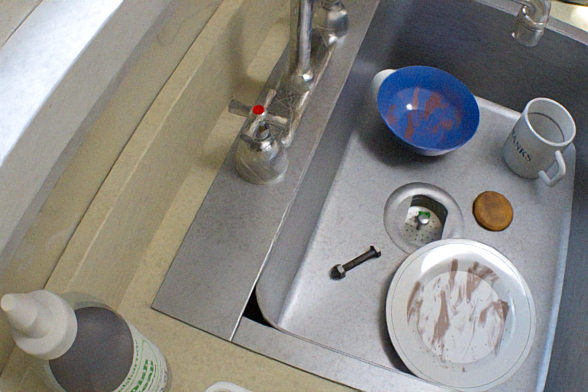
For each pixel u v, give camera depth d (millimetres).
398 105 741
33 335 215
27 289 311
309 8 429
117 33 240
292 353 406
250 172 468
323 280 627
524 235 661
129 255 413
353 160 711
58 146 224
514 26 361
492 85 731
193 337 413
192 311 420
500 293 613
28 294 228
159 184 429
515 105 743
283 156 473
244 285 433
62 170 295
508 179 704
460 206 682
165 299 424
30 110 200
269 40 576
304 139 506
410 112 747
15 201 204
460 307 608
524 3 334
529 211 679
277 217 464
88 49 221
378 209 676
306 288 621
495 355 570
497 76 714
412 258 624
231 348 410
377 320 604
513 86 715
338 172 691
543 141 625
